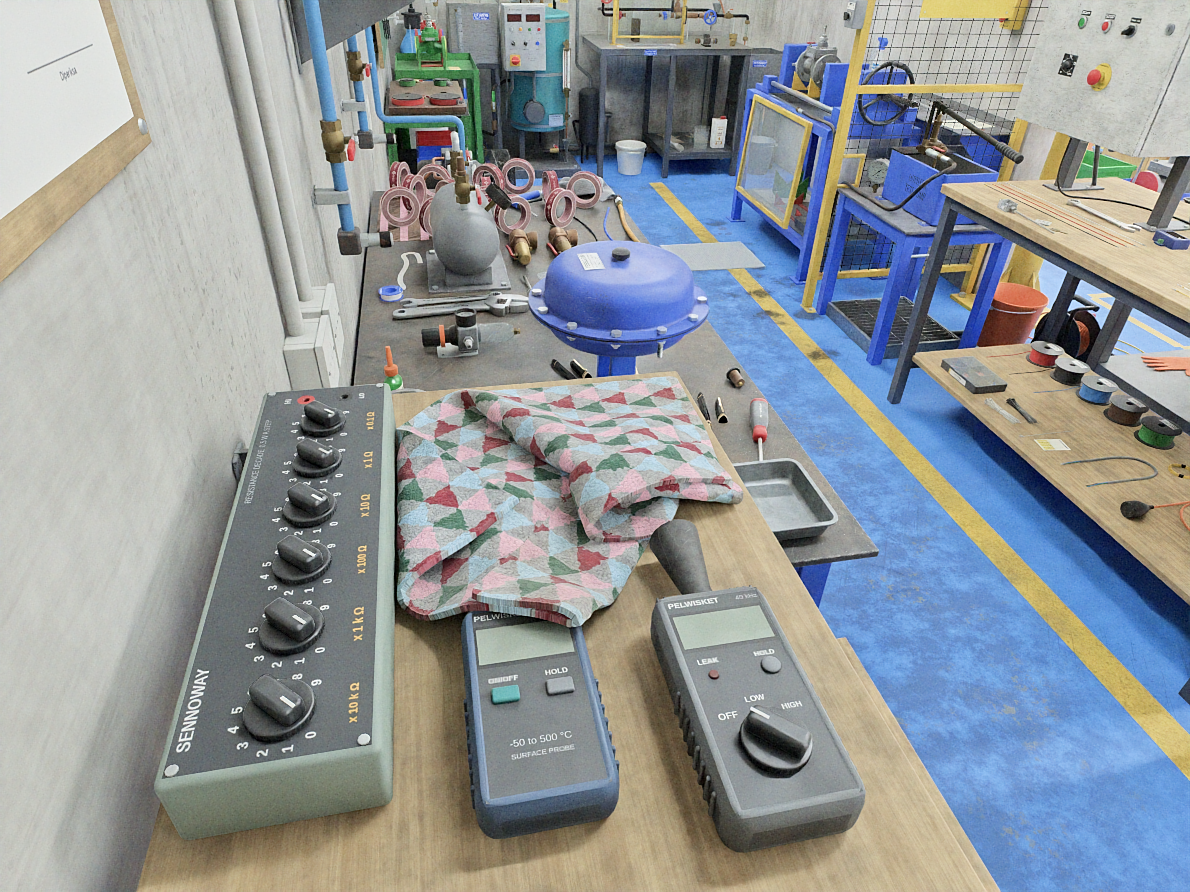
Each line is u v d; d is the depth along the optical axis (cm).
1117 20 203.4
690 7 559.4
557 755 35.6
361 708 35.2
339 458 50.4
